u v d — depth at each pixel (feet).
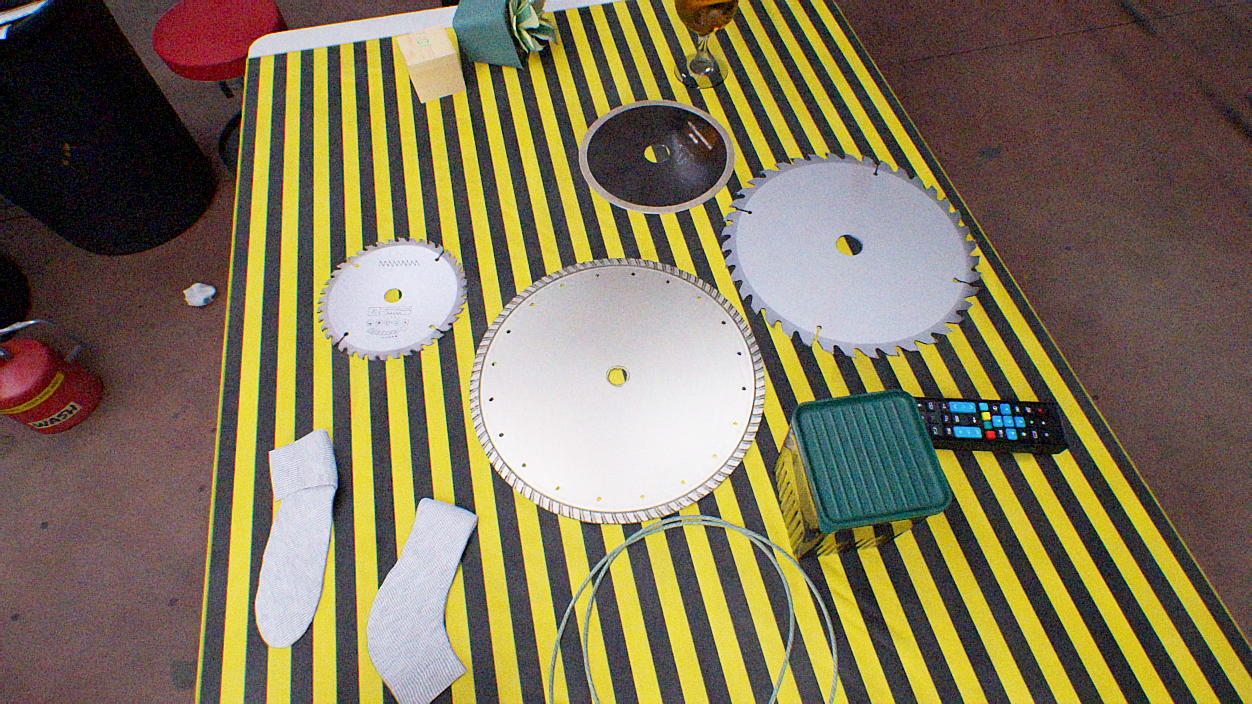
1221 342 5.895
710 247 2.563
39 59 4.765
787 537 2.008
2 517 5.105
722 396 2.233
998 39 8.018
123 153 5.607
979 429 2.107
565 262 2.526
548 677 1.817
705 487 2.075
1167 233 6.516
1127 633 1.874
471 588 1.934
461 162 2.788
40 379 5.076
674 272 2.488
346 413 2.212
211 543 1.998
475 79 3.050
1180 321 6.005
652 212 2.642
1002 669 1.828
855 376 2.283
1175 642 1.863
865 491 1.631
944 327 2.370
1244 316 6.033
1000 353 2.329
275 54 3.138
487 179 2.740
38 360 5.112
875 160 2.795
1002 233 6.515
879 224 2.608
